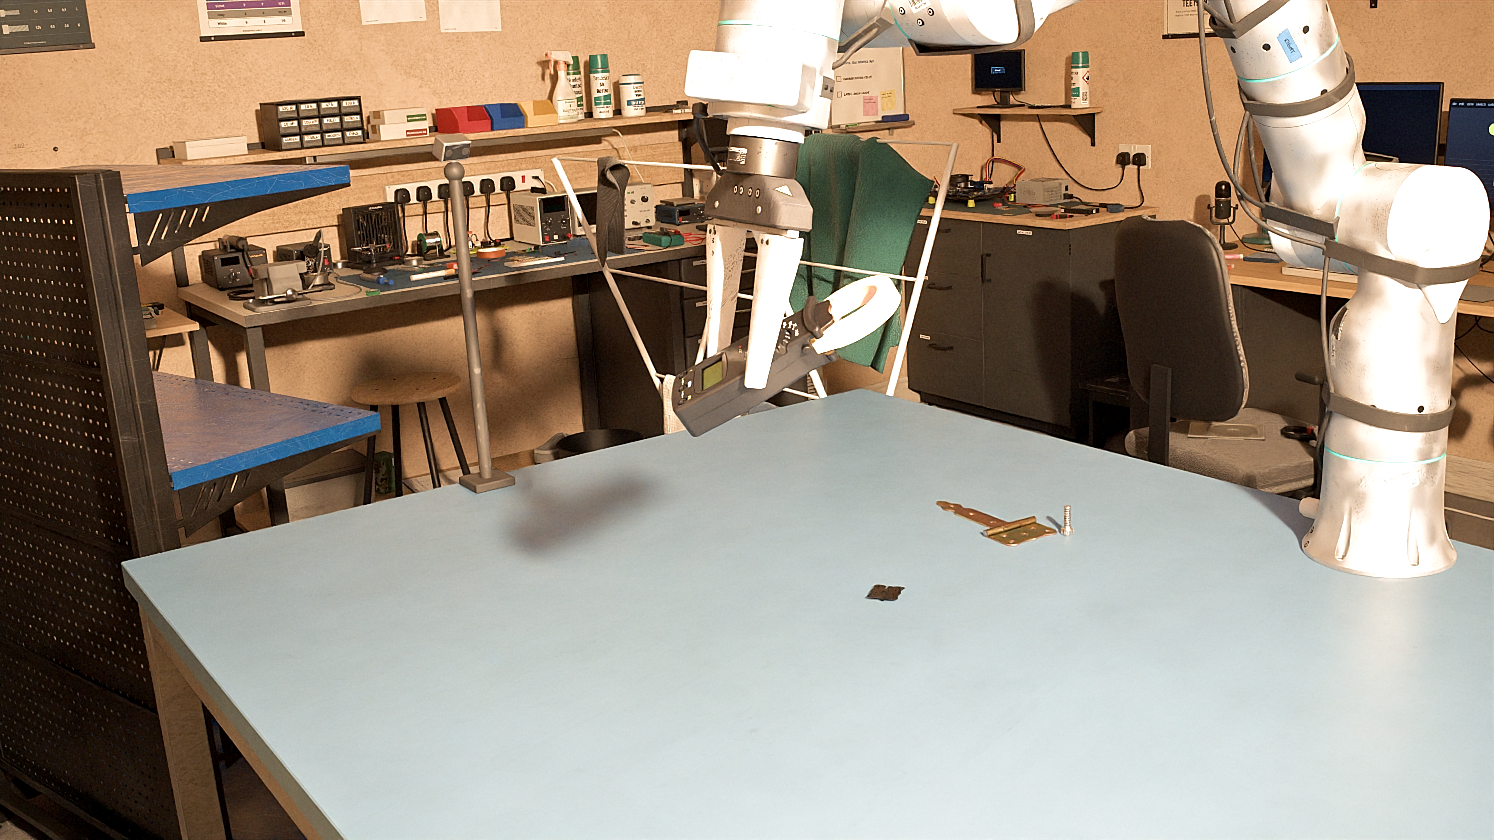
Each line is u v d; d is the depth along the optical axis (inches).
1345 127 55.38
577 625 58.35
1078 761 45.14
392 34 170.86
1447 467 172.65
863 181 106.17
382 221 165.00
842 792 44.19
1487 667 49.54
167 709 69.51
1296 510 66.56
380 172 173.12
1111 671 51.27
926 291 219.73
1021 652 53.32
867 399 91.65
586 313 189.08
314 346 172.26
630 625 58.04
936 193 221.67
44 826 105.73
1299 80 54.26
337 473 163.49
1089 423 198.50
